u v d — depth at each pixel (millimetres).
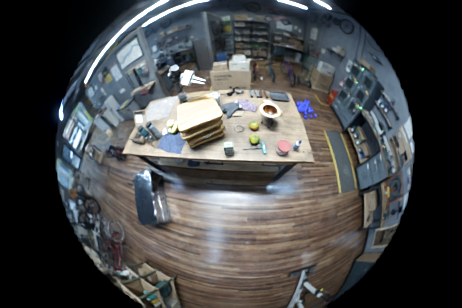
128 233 1072
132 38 647
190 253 1076
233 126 942
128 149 912
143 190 1191
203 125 727
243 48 3910
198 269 939
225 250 1118
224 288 751
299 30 2381
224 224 1303
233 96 1146
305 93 2578
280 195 1443
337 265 572
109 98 1684
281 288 651
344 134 1877
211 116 678
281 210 1342
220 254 1087
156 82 1952
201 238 1204
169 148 875
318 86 2598
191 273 884
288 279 743
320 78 2315
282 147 745
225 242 1178
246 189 1519
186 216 1354
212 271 934
